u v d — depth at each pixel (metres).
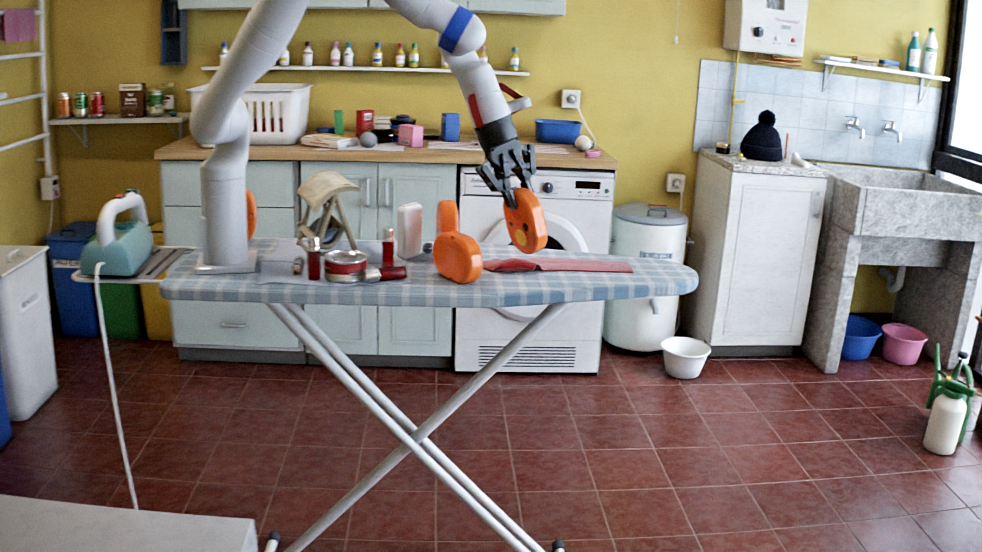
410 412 2.826
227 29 3.226
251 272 1.494
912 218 3.085
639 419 2.861
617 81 3.444
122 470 2.277
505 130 1.420
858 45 3.471
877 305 3.901
